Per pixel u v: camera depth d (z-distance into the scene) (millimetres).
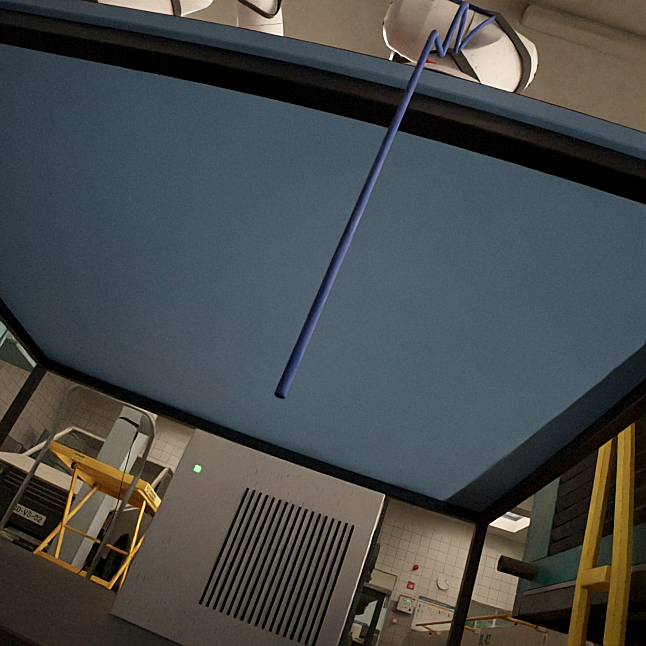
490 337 840
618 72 2956
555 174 528
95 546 5514
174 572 727
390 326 907
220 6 3462
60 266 1139
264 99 612
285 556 747
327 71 553
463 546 10872
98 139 760
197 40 572
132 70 635
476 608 13410
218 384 1377
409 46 835
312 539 760
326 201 717
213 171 740
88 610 613
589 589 1245
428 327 873
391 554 10708
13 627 315
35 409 10415
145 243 948
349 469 1588
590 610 1348
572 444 1006
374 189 672
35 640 307
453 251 714
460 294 780
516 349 842
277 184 721
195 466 808
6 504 5613
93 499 3415
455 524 11099
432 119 526
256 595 717
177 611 700
